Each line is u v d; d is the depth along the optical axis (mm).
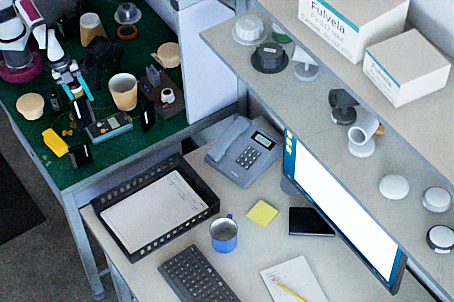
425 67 1619
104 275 3224
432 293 2326
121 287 2890
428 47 1657
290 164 2382
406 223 1849
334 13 1694
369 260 2210
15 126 2810
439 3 1689
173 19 2991
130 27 3063
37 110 2723
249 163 2578
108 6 3152
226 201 2535
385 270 2151
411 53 1647
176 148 2849
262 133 2623
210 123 2797
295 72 2160
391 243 2045
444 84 1669
